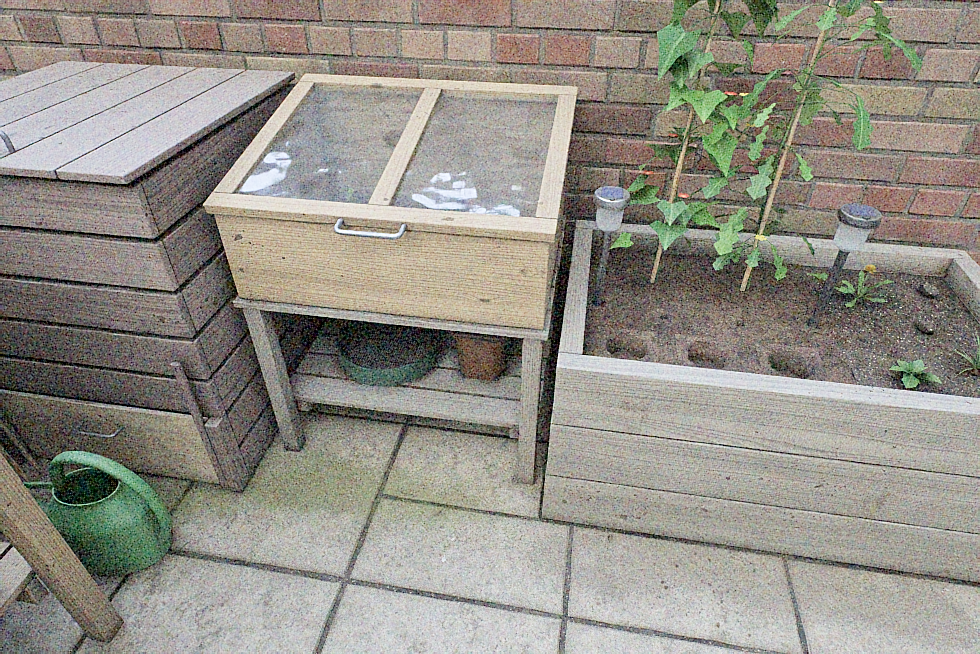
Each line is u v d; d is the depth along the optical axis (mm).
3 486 900
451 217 1070
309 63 1475
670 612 1207
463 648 1151
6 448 1536
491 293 1141
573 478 1284
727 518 1271
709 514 1273
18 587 998
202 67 1528
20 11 1527
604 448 1209
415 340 1650
